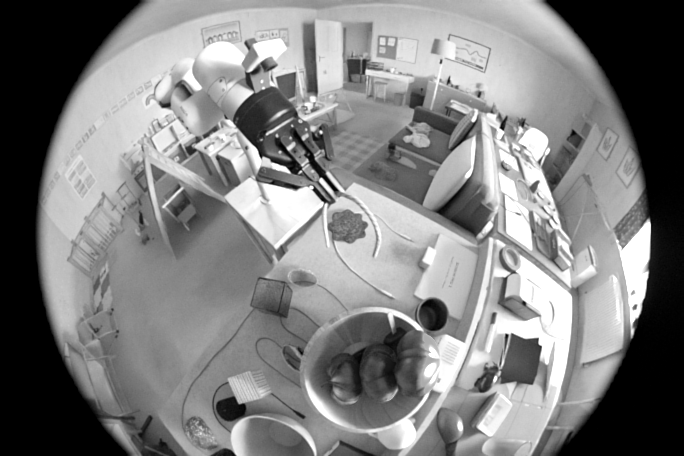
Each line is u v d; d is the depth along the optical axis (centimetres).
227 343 39.3
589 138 78.4
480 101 224.5
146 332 87.9
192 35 110.2
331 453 22.2
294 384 35.2
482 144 84.5
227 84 14.5
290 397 33.0
